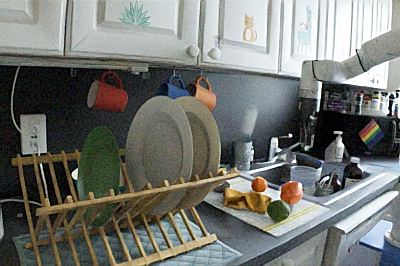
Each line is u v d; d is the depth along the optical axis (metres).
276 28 1.076
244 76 1.456
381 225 0.916
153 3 0.757
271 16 1.051
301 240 0.791
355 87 2.184
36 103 0.891
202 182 0.571
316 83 1.006
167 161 0.660
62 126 0.955
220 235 0.763
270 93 1.597
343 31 1.411
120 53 0.723
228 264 0.630
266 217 0.873
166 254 0.622
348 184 1.370
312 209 0.937
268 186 1.168
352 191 1.125
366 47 0.845
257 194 0.962
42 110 0.907
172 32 0.811
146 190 0.499
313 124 1.001
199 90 1.013
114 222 0.618
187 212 0.896
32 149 0.869
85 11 0.651
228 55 0.946
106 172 0.588
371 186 1.188
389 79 1.975
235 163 1.367
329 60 0.938
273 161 1.528
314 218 0.874
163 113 0.672
